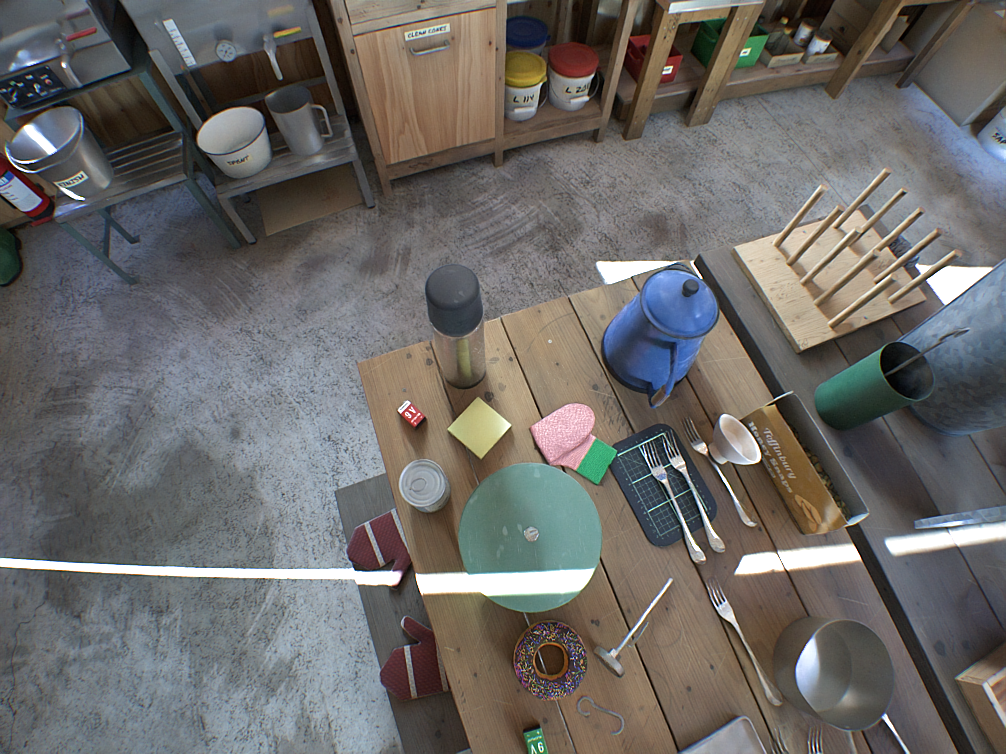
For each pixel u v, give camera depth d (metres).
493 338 0.818
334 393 1.568
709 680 0.615
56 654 1.217
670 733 0.590
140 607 1.285
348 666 1.249
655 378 0.728
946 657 0.643
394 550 0.947
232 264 1.770
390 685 0.846
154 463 1.459
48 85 1.190
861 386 0.693
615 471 0.727
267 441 1.498
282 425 1.520
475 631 0.639
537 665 0.622
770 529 0.697
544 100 1.812
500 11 1.367
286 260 1.778
